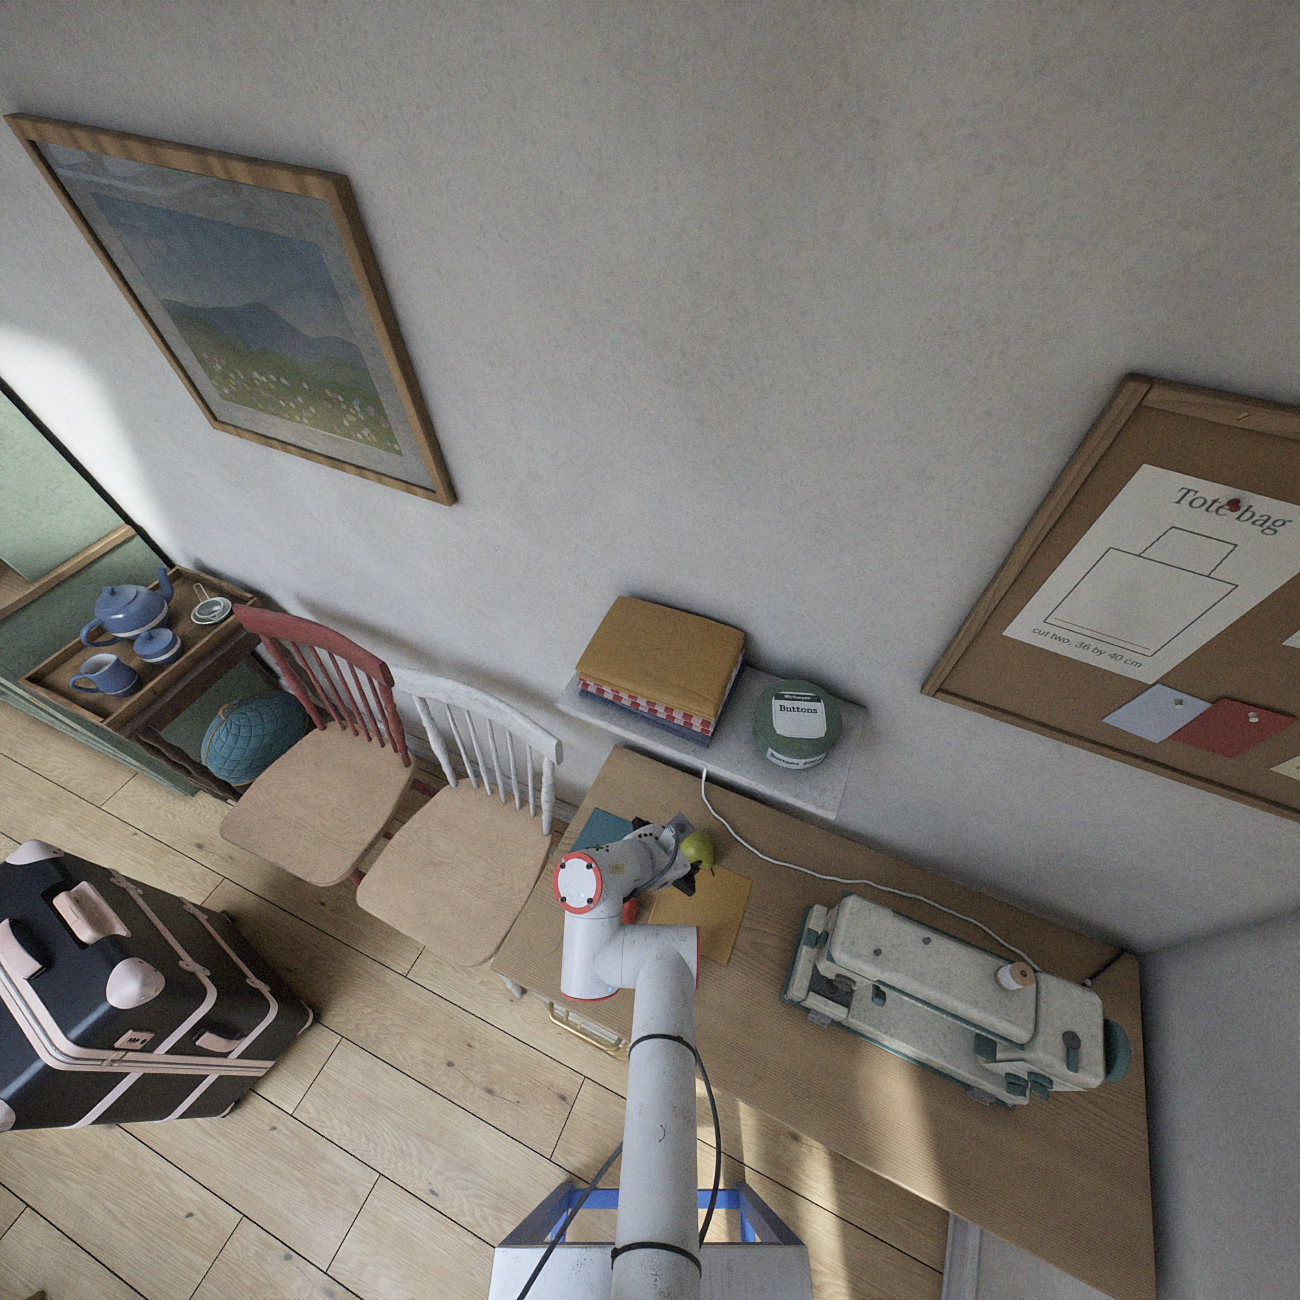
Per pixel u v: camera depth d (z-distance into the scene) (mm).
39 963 1059
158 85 619
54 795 2010
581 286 596
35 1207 1393
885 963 835
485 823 1543
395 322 723
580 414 718
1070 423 511
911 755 965
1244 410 442
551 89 482
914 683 835
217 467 1186
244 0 525
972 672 761
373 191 610
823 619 812
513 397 740
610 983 752
